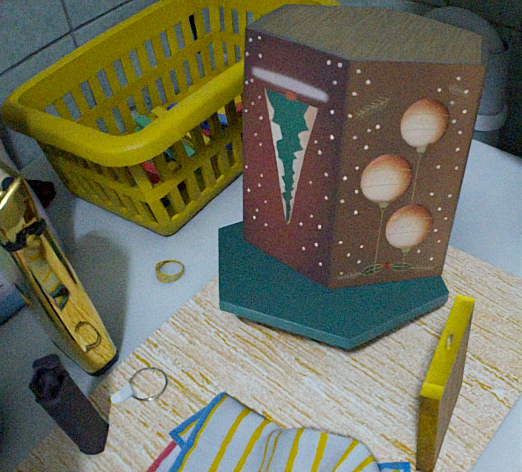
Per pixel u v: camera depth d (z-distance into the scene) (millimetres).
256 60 304
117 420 344
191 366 368
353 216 332
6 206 253
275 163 334
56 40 544
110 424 343
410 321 390
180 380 362
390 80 285
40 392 280
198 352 374
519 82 575
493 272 416
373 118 296
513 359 374
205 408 349
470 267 418
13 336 382
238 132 440
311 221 340
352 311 348
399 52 293
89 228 443
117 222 447
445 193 345
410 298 366
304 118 305
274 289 353
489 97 541
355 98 285
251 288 351
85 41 573
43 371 284
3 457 329
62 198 465
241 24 511
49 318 310
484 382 364
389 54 287
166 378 360
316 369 368
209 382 361
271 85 307
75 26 553
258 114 323
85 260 423
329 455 301
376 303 357
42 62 543
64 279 300
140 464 328
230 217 449
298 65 290
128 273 415
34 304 309
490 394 359
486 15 539
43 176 484
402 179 327
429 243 366
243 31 516
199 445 331
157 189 393
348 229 336
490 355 375
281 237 362
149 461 330
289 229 354
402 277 376
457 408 353
